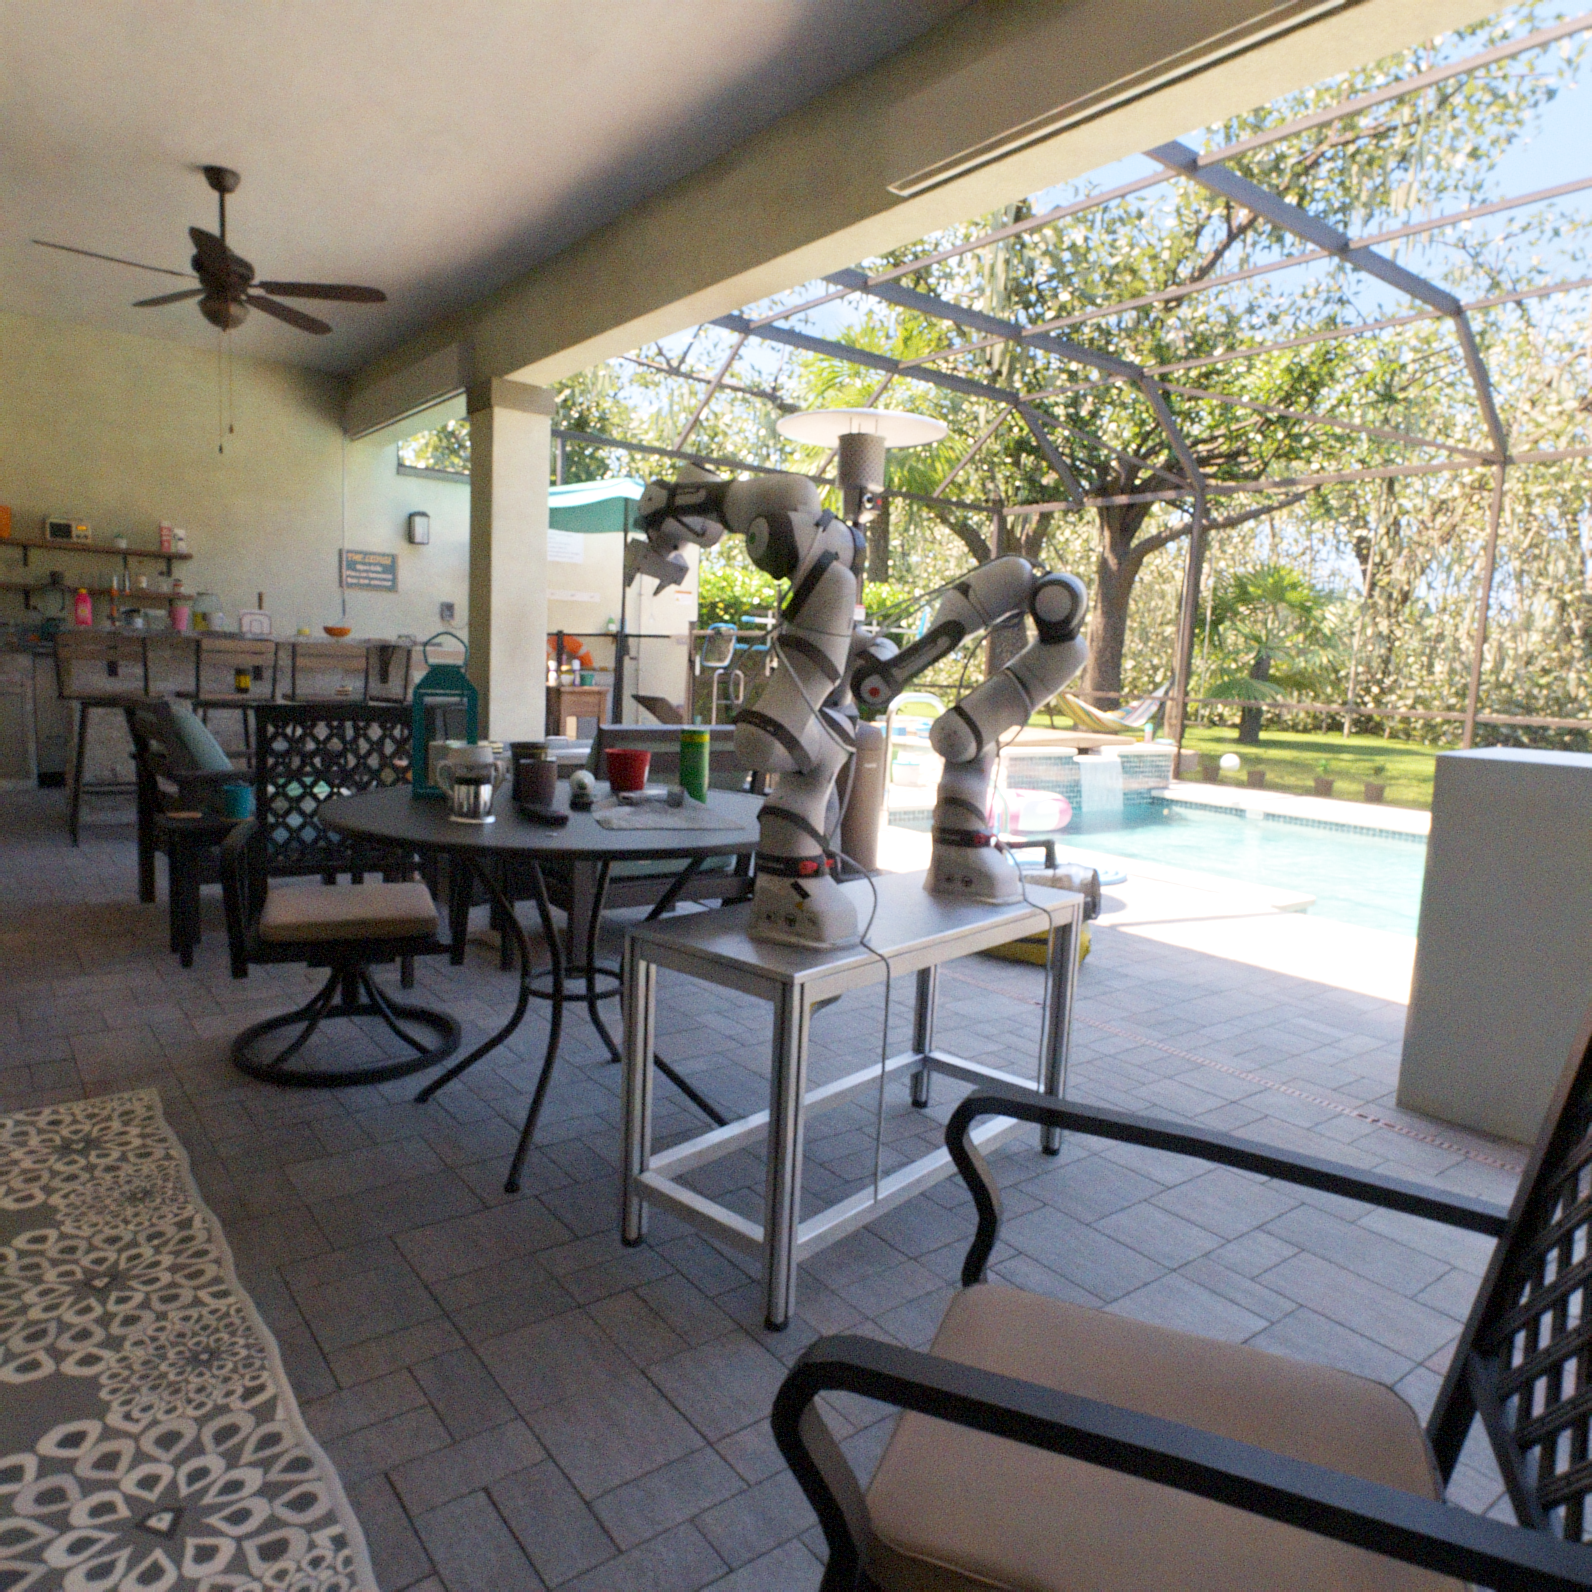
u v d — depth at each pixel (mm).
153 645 6031
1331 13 2556
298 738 2974
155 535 7908
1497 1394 950
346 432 8375
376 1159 2254
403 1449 1445
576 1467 1427
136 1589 1208
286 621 8507
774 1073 1692
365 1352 1639
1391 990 3874
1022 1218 2134
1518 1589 608
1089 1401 708
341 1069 2718
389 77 4025
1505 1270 1002
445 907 4452
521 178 4835
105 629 5633
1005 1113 1201
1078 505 12402
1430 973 2730
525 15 3592
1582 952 2506
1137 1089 2830
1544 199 6305
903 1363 735
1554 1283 907
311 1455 1413
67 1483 1353
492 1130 2412
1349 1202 2263
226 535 8183
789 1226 1724
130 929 3905
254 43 3837
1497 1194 2332
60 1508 1315
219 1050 2806
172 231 5668
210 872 3767
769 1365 1653
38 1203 2005
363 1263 1874
